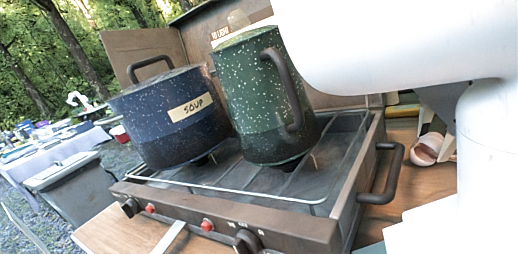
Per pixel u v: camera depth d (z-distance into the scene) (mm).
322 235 250
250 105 347
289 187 407
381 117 442
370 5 112
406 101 617
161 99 449
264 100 340
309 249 261
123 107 455
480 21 95
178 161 496
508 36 94
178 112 466
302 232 262
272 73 333
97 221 609
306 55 140
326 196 280
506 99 114
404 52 114
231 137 724
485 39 98
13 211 3387
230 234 348
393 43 113
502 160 122
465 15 96
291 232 267
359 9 115
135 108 450
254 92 338
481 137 127
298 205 360
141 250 446
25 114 16839
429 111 374
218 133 528
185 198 413
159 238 460
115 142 5262
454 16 98
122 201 569
